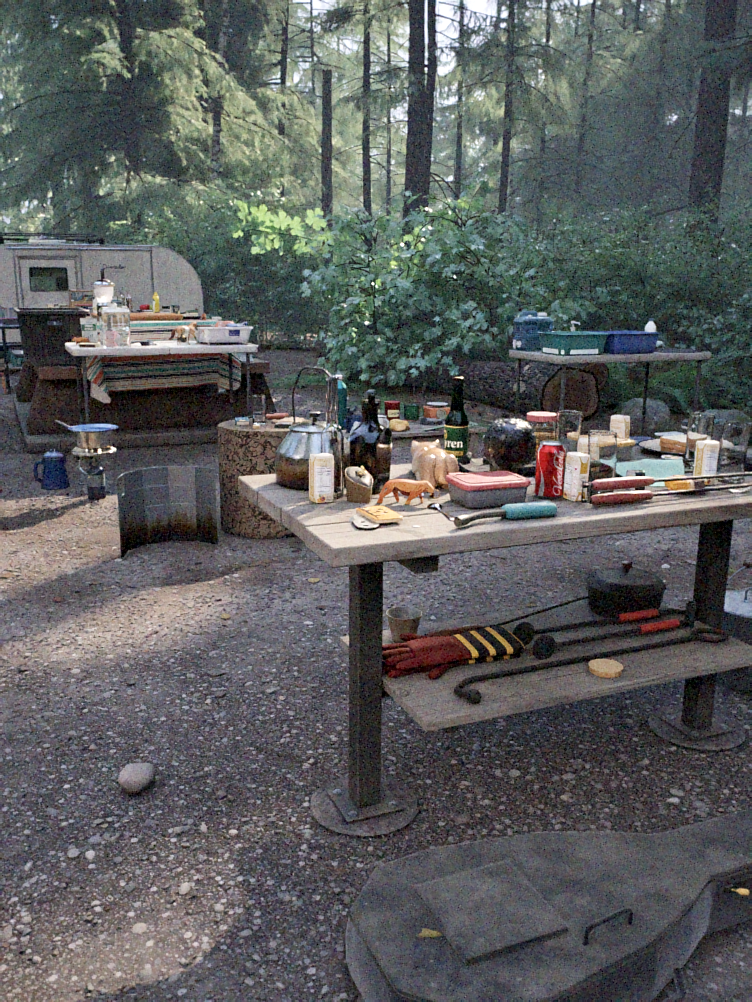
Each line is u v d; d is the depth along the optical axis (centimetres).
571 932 153.8
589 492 188.7
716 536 236.3
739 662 218.6
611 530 183.9
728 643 228.6
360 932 155.0
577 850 176.1
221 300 1683.5
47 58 1784.4
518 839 179.4
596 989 144.9
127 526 410.2
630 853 175.3
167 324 661.9
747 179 3002.3
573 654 220.8
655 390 888.9
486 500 188.9
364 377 996.9
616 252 1076.9
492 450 205.3
